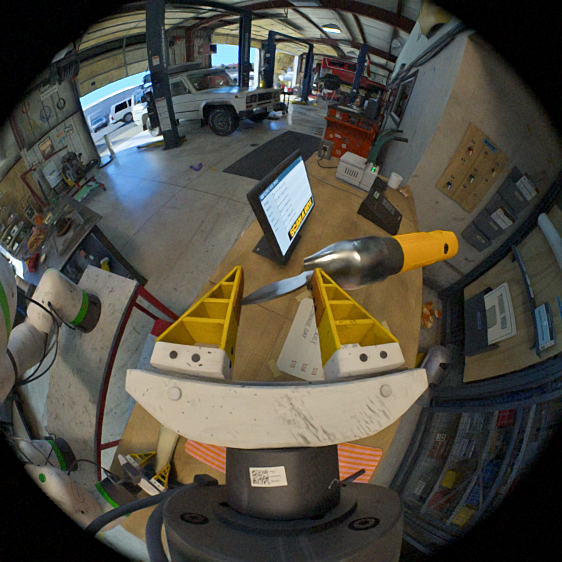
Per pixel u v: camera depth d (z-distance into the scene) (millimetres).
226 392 61
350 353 82
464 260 1203
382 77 7941
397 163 1452
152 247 1723
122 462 176
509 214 556
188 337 102
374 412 55
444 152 709
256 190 322
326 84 5731
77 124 1796
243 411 56
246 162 2632
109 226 1866
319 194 777
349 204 763
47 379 753
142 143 3527
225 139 3216
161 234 1815
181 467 267
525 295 469
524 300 472
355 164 752
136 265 1603
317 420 55
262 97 2794
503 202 563
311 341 470
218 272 551
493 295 792
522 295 500
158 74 1448
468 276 1220
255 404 59
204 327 96
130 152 3246
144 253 1680
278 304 515
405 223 750
